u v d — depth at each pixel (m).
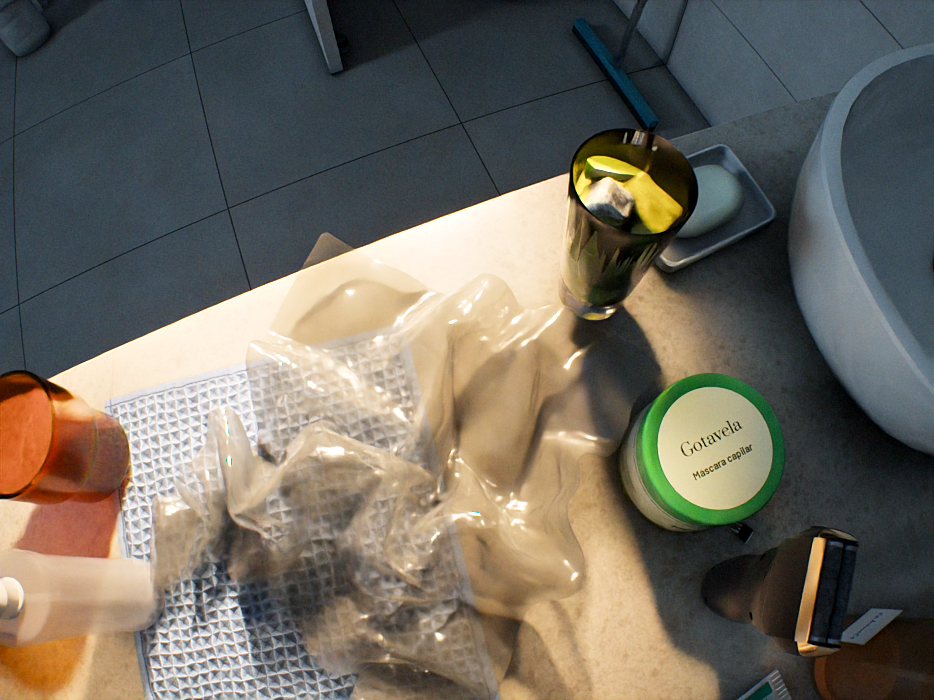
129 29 1.629
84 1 1.695
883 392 0.333
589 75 1.533
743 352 0.431
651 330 0.436
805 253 0.370
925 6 0.745
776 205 0.474
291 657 0.359
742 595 0.293
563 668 0.360
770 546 0.384
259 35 1.593
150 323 1.296
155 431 0.407
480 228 0.464
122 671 0.353
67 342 1.280
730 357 0.430
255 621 0.366
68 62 1.592
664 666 0.359
